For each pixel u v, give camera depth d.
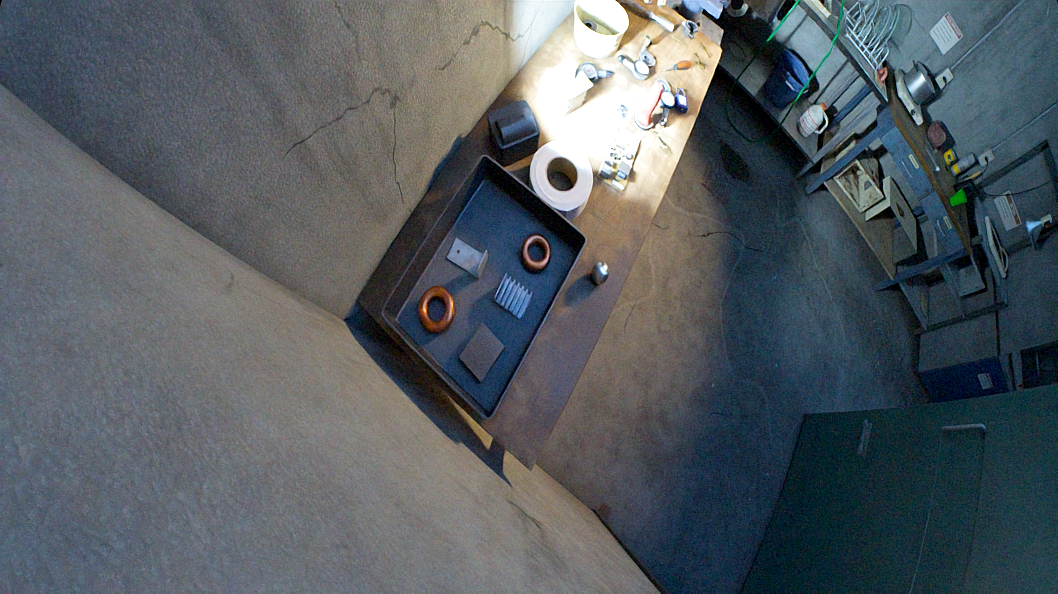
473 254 0.725
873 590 0.684
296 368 0.286
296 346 0.328
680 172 1.838
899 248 1.643
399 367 0.807
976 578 0.320
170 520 0.071
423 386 0.872
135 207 0.163
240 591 0.080
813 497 1.227
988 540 0.327
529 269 0.719
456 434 0.693
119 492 0.055
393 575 0.169
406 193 0.683
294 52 0.291
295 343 0.331
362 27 0.362
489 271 0.722
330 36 0.325
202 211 0.266
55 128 0.081
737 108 2.019
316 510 0.159
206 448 0.113
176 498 0.079
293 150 0.362
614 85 0.867
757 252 1.774
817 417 1.461
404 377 0.753
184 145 0.214
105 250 0.105
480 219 0.746
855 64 1.128
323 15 0.299
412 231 0.734
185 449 0.099
